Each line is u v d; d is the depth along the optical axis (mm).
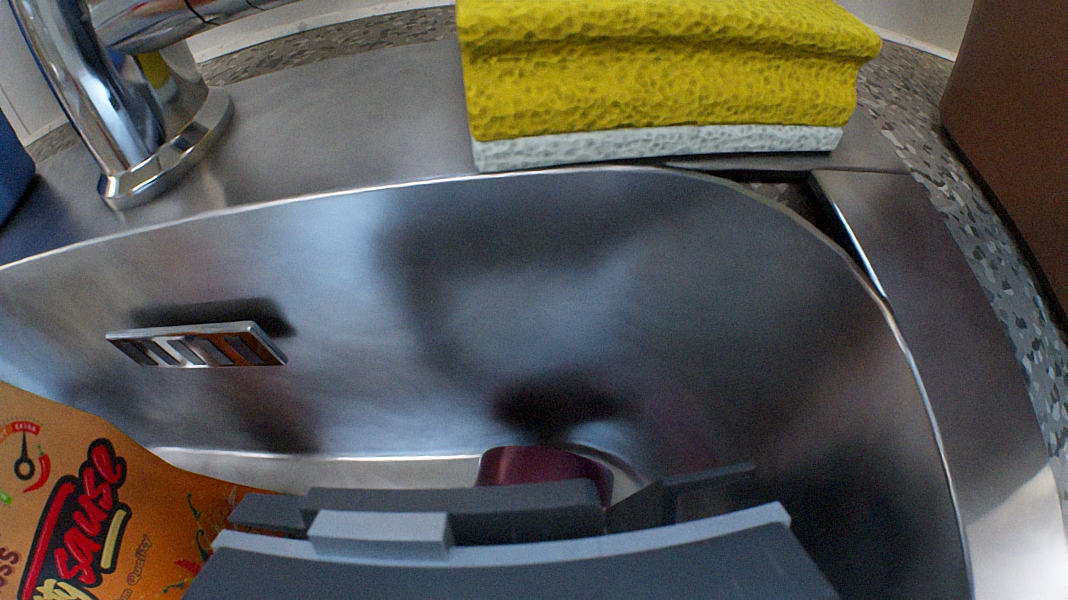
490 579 57
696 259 108
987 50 79
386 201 93
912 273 77
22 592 52
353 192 91
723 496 145
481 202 97
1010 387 60
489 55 71
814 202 119
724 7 67
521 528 67
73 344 125
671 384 152
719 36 70
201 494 142
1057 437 54
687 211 98
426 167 93
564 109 80
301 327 128
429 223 100
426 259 109
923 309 72
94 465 89
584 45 72
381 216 97
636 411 180
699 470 164
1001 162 86
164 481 122
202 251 97
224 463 215
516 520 67
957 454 54
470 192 94
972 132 96
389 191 91
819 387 94
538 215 101
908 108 125
